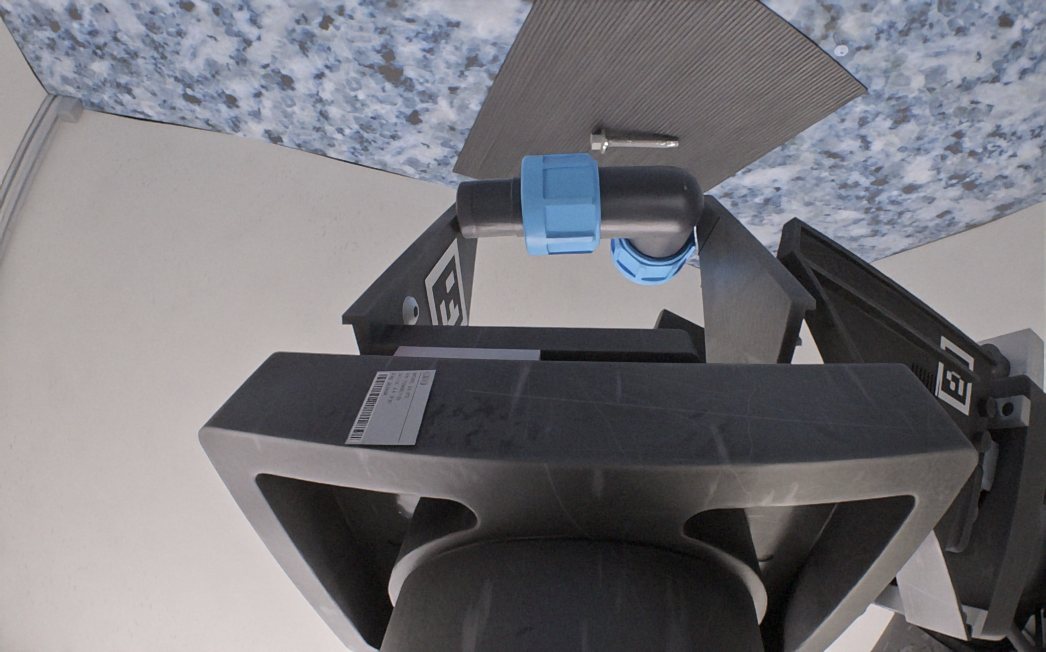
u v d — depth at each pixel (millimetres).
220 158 491
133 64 355
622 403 51
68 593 315
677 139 450
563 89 406
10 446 318
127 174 440
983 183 389
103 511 362
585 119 445
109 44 317
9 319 340
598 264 694
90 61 333
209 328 456
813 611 63
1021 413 77
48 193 381
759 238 640
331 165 555
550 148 501
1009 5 184
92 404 381
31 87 328
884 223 530
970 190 410
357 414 51
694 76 364
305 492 64
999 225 439
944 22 231
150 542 378
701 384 53
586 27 330
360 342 71
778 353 72
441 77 407
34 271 365
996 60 237
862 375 52
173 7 293
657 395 52
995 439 86
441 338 72
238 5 306
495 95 423
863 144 399
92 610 324
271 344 485
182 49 348
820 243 89
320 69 396
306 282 516
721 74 355
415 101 443
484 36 353
